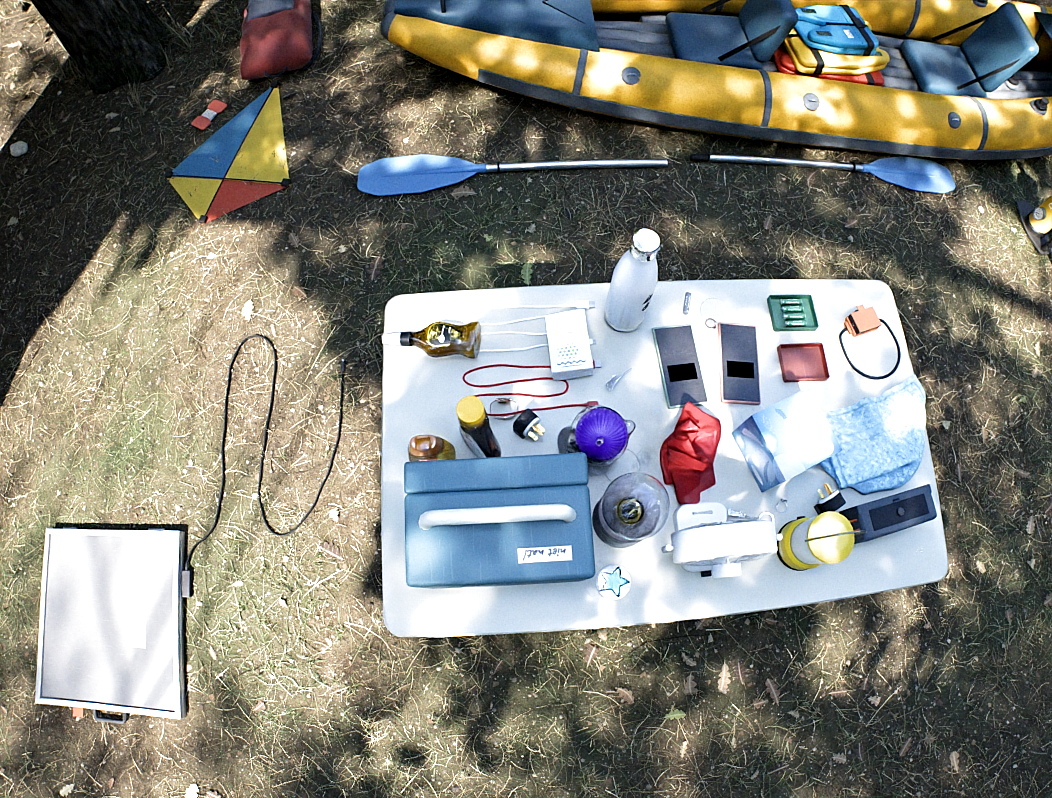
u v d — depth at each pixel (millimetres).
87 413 1783
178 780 1451
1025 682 1527
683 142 2088
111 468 1727
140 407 1790
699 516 976
